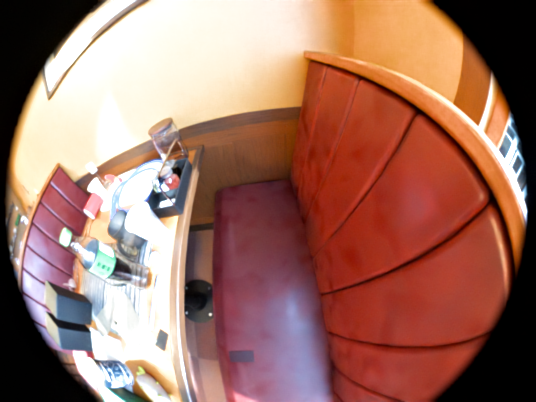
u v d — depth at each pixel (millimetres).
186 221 404
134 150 557
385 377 103
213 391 478
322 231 459
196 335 750
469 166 63
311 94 422
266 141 663
